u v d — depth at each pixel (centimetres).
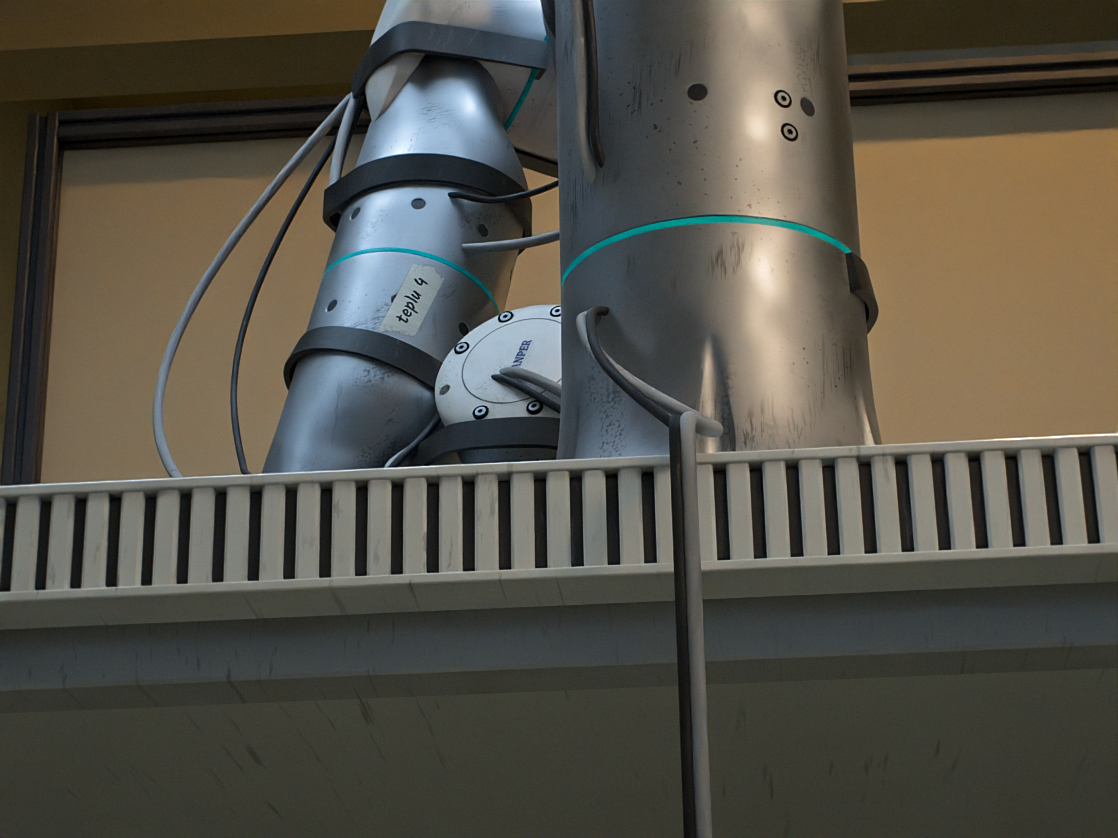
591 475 85.4
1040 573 84.4
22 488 86.8
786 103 98.4
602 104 99.7
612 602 86.4
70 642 88.8
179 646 88.4
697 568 79.6
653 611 87.5
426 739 106.9
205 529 85.8
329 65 304.8
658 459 85.3
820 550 83.6
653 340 94.2
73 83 307.7
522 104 145.2
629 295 95.6
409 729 105.4
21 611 86.2
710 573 83.8
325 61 303.9
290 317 237.9
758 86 98.3
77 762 109.4
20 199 372.0
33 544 86.1
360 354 130.2
